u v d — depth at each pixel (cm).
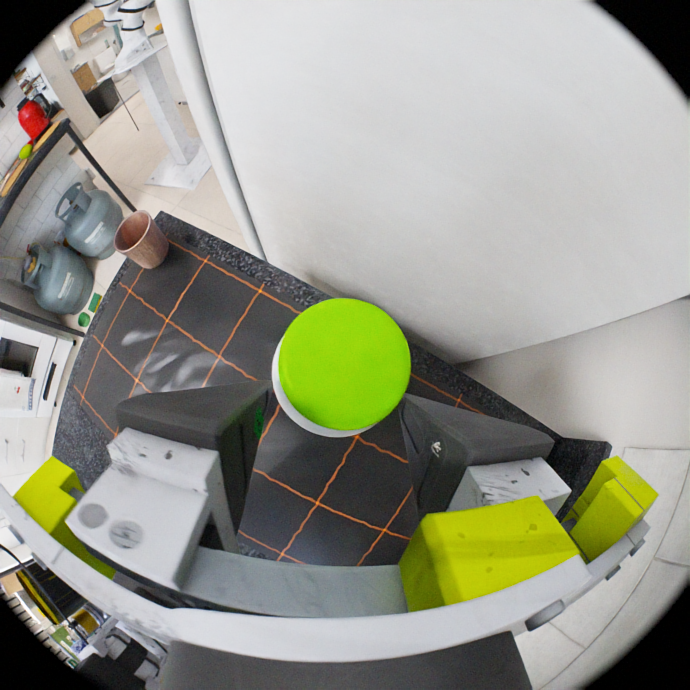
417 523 22.9
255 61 15.0
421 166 21.7
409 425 9.0
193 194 125.5
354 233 38.9
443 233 28.9
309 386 7.6
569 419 27.6
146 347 23.9
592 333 29.3
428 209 26.7
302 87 17.5
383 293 53.0
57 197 77.3
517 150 14.2
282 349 7.8
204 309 25.0
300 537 21.9
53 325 80.7
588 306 22.6
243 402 6.7
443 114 15.1
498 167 16.9
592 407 24.2
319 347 7.8
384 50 11.3
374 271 46.7
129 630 9.5
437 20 7.0
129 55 35.4
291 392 7.6
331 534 22.2
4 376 46.7
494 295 33.5
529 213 19.0
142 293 24.8
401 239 34.5
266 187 37.5
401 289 47.5
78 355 22.9
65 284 86.1
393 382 7.8
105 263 115.0
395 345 7.9
